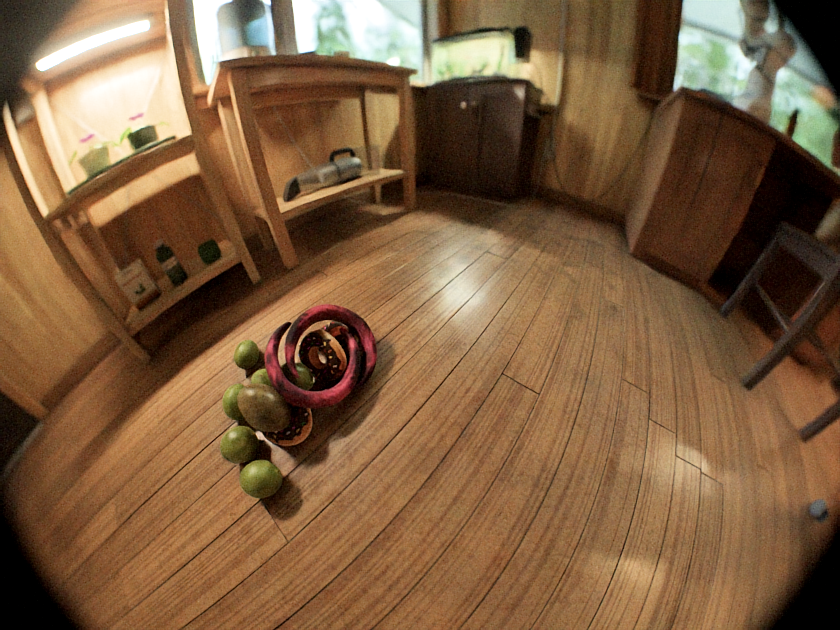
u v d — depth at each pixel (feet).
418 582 0.579
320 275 2.223
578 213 3.848
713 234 1.447
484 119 3.306
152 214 1.484
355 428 1.112
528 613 0.423
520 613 0.430
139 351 1.242
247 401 0.847
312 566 0.590
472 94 3.078
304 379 1.137
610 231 3.242
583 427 1.030
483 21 2.548
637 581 0.374
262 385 0.956
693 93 0.785
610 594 0.380
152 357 1.383
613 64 1.884
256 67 1.028
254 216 2.390
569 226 3.225
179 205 1.736
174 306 1.999
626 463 0.827
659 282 2.077
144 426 0.894
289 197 2.301
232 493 0.766
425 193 4.481
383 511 0.810
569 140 3.390
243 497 0.765
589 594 0.416
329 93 2.267
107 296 1.245
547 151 3.526
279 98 1.841
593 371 1.290
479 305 1.809
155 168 1.184
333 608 0.461
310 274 2.250
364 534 0.727
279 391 0.963
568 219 3.486
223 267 1.819
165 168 1.388
